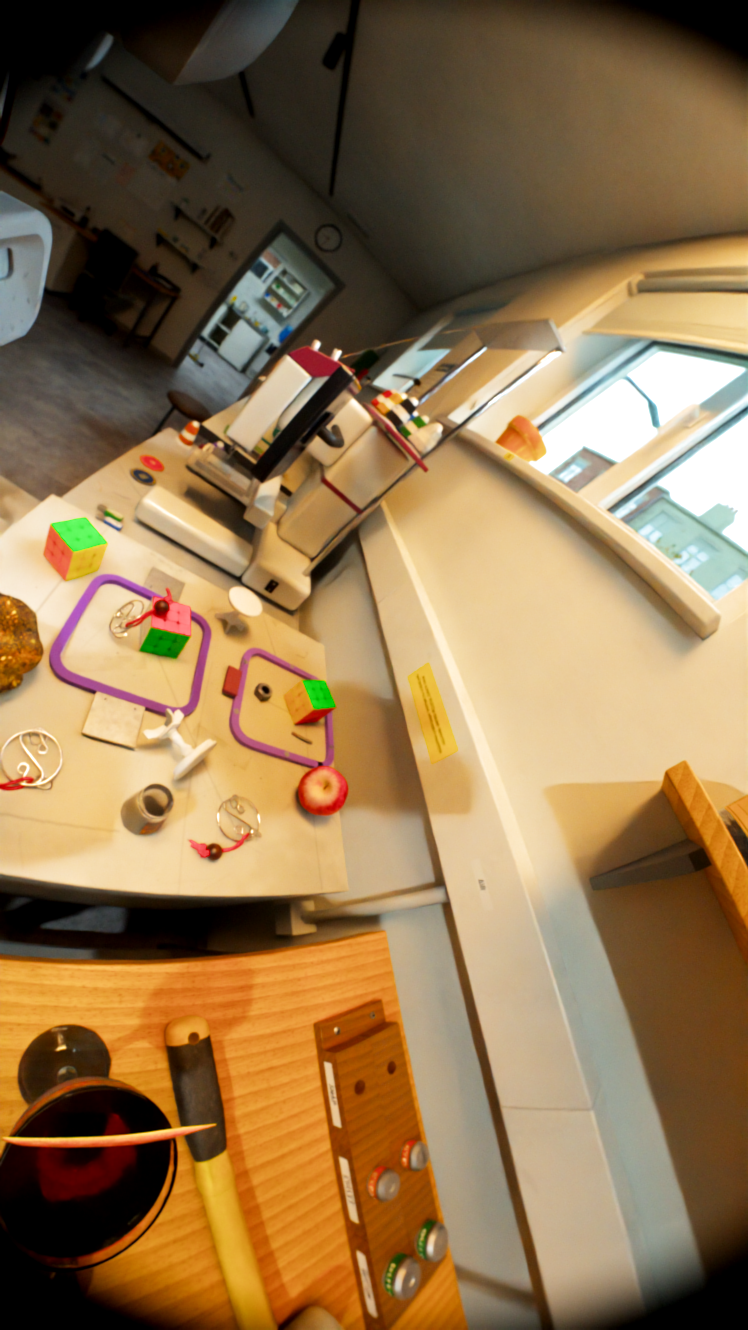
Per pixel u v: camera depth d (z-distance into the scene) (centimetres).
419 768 45.8
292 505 84.8
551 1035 20.6
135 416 186.0
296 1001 22.9
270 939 56.6
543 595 48.5
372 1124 16.2
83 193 122.5
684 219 46.1
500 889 31.3
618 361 81.8
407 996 35.1
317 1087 18.1
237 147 134.2
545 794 36.9
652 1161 10.7
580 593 44.1
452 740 44.0
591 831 31.5
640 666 34.8
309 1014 22.7
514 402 97.0
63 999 11.9
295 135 113.2
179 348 276.0
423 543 76.2
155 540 62.1
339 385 40.1
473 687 50.9
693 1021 16.3
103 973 14.7
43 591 30.1
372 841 51.4
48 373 130.2
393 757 56.1
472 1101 23.0
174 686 39.7
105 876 22.2
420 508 84.1
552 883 31.7
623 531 39.4
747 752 23.5
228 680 46.1
